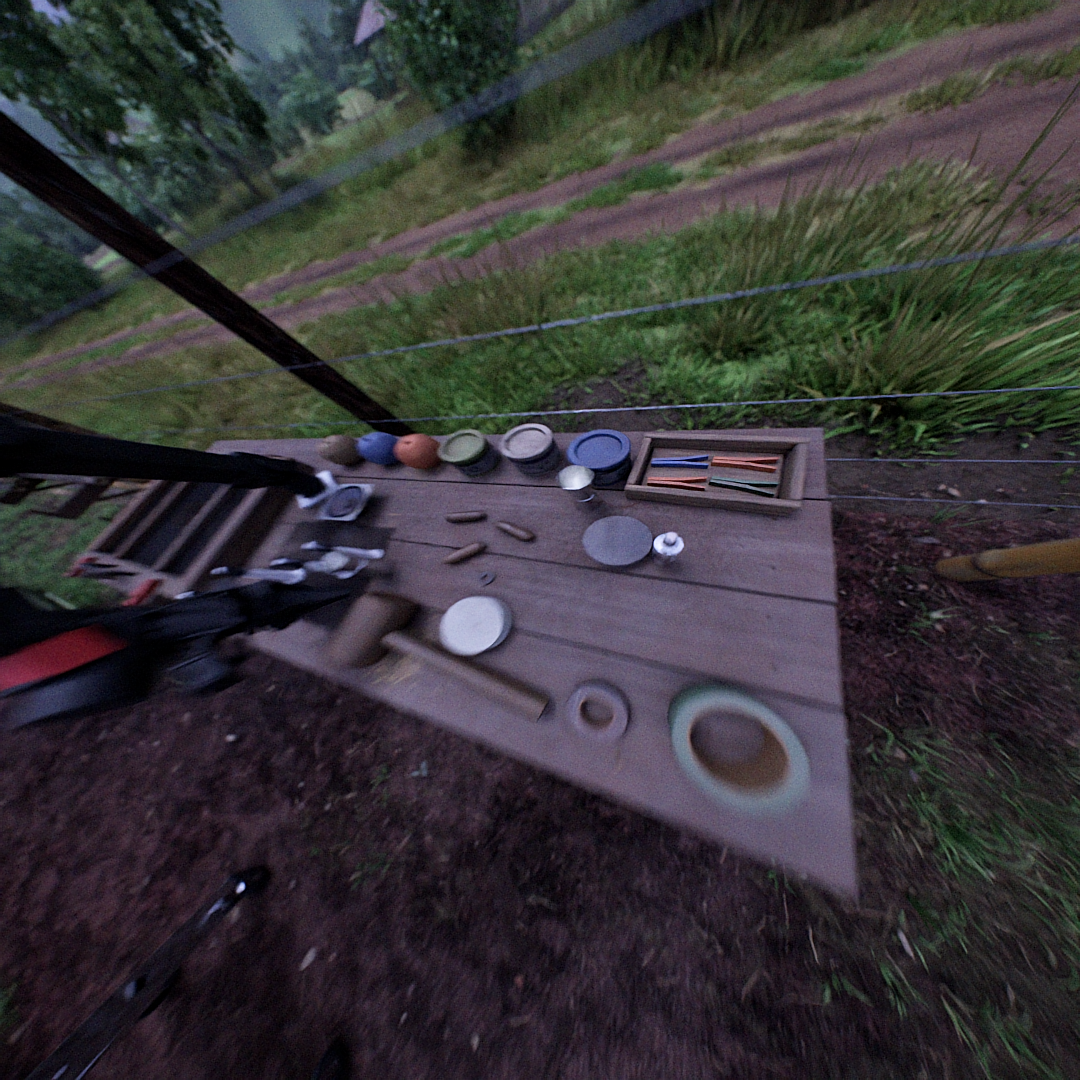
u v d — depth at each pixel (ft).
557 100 15.522
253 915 3.179
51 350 34.965
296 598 1.122
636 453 1.449
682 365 4.742
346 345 9.211
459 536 1.527
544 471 1.528
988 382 3.388
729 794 0.724
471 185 15.093
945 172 5.495
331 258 17.298
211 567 1.787
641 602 1.127
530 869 2.723
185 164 101.909
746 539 1.123
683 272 6.609
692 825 0.822
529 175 12.531
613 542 1.184
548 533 1.384
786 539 1.084
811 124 8.158
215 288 1.933
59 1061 2.063
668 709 0.948
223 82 20.679
